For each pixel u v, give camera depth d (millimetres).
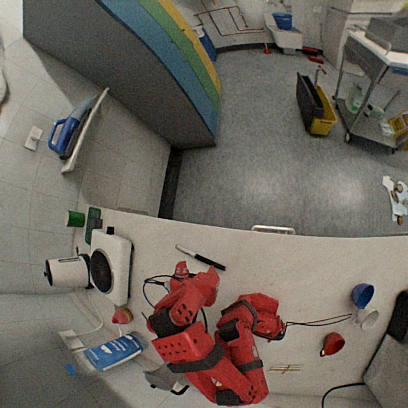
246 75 1424
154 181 1337
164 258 380
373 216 609
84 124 561
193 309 124
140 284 399
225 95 1490
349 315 129
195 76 867
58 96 443
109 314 444
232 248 311
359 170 742
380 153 567
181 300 124
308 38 692
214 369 70
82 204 662
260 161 1191
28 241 402
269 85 1265
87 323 416
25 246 377
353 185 771
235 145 1320
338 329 130
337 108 837
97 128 764
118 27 256
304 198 979
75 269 449
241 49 1574
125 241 401
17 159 320
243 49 1556
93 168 790
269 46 1334
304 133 1042
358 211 717
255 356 103
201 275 198
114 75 603
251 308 202
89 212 600
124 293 379
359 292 119
